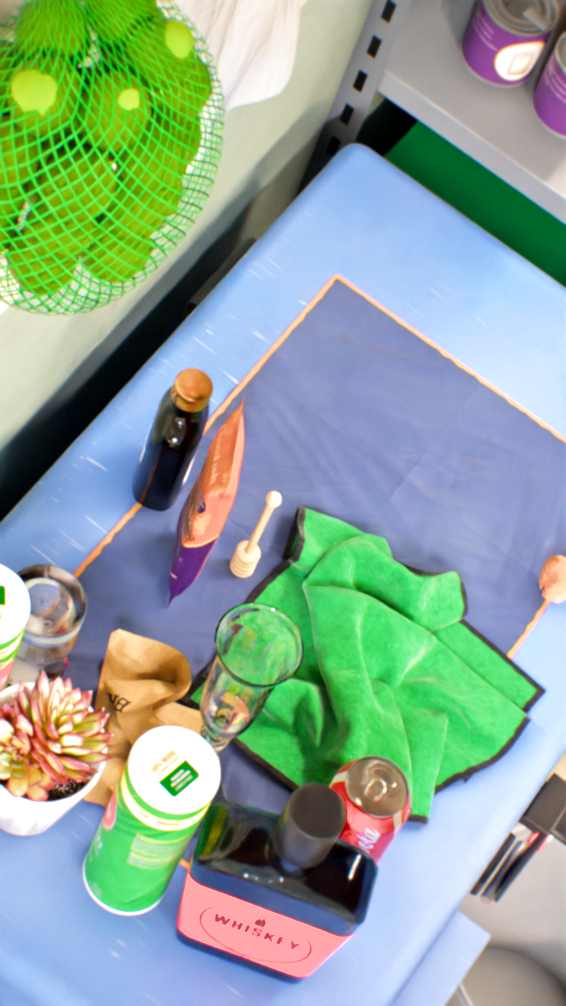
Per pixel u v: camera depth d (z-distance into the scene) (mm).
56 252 1579
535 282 2445
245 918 1951
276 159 2584
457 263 2433
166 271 2463
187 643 2158
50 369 2302
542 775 2189
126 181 1588
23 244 1606
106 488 2216
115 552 2185
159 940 2021
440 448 2321
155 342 2608
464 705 2166
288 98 2469
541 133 2597
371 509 2270
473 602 2247
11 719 1978
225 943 1996
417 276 2414
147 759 1898
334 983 2039
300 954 1975
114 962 2003
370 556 2196
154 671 2125
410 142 2787
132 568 2181
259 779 2112
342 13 2451
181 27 1566
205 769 1905
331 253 2403
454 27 2640
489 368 2381
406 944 2072
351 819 1988
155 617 2163
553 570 2254
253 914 1941
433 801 2142
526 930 3093
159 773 1894
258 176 2560
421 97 2583
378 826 1988
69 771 1974
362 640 2167
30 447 2414
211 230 2523
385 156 2769
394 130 3038
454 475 2310
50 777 1961
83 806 2063
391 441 2312
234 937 1983
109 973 1997
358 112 2639
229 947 2000
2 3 1630
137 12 1568
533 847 2236
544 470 2337
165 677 2126
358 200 2442
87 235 1584
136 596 2169
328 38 2463
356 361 2347
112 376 2532
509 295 2429
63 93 1521
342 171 2456
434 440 2324
